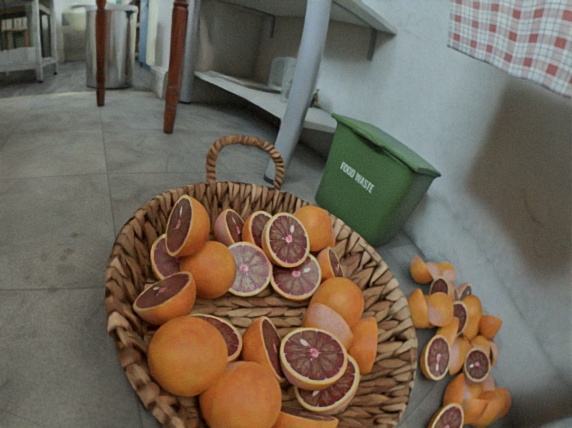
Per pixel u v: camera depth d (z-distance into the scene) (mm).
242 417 150
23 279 340
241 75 1040
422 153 369
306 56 376
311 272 288
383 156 314
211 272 275
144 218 335
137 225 318
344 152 407
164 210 363
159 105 1081
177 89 694
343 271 320
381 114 484
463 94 180
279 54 881
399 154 275
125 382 242
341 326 205
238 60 1063
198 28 905
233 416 153
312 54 366
